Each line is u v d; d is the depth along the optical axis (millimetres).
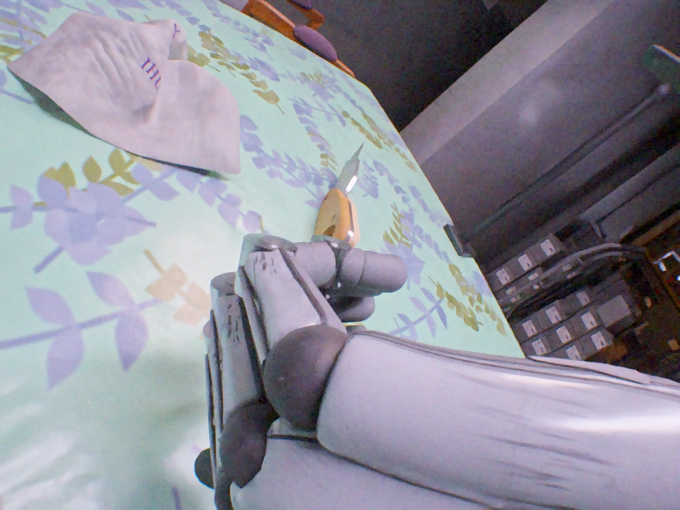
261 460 55
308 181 384
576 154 473
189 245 231
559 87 1276
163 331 185
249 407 64
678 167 3105
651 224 5608
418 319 379
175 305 200
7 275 137
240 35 503
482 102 1280
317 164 421
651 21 1065
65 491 110
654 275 8702
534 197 2227
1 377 115
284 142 398
